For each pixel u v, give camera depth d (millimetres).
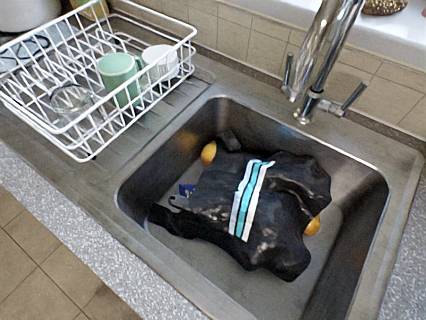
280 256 507
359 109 604
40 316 1147
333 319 405
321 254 590
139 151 542
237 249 523
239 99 628
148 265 416
